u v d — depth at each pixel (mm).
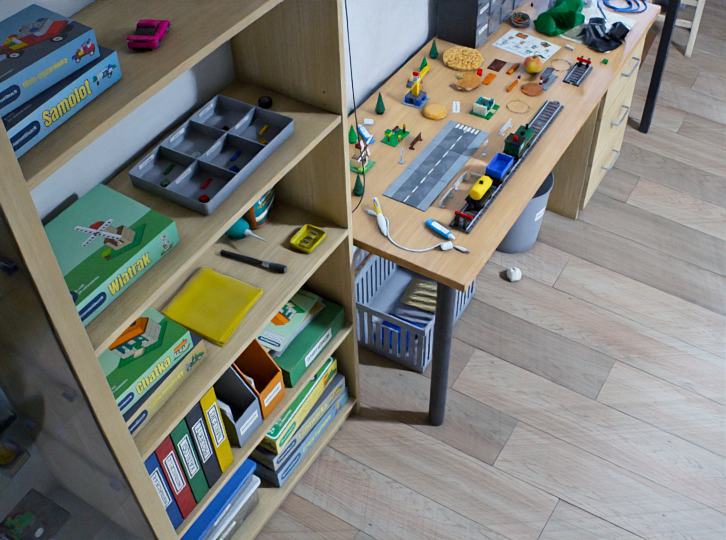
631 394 2622
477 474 2443
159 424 1640
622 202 3255
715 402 2586
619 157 3450
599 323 2831
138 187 1617
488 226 2113
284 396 2116
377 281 2889
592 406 2596
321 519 2353
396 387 2672
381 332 2682
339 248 2087
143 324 1672
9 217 937
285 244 1985
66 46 1128
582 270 3006
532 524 2322
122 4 1403
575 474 2429
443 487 2416
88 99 1188
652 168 3397
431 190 2207
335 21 1607
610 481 2407
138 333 1656
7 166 905
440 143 2345
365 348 2783
